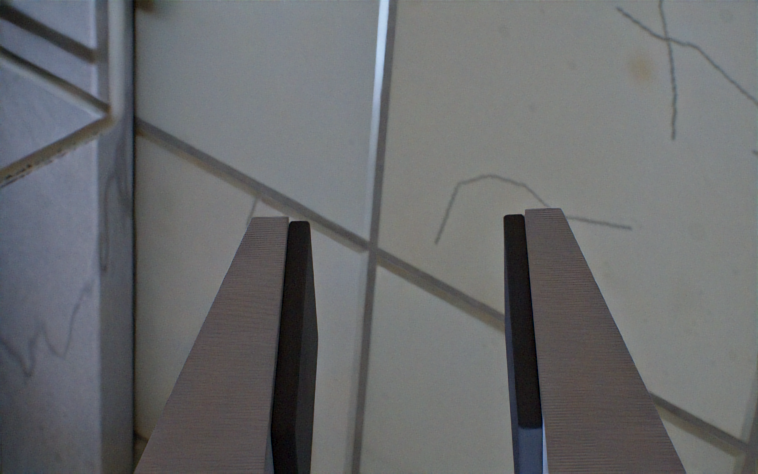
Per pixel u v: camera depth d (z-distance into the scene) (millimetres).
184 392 172
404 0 647
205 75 725
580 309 180
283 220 195
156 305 800
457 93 649
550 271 186
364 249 711
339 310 730
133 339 819
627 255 631
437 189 672
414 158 673
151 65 742
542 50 619
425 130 665
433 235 682
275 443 170
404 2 647
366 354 734
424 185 675
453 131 657
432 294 695
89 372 808
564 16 608
